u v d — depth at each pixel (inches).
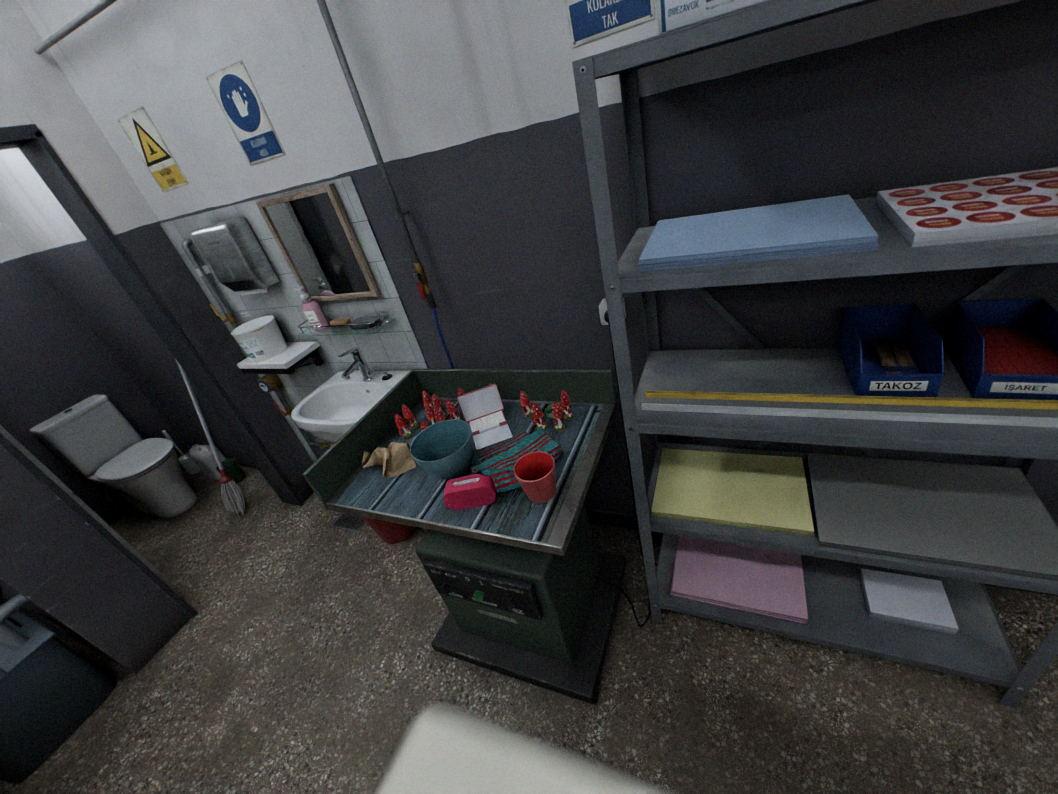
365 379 78.25
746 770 50.09
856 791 46.76
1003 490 46.84
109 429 113.92
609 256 36.98
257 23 53.16
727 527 51.63
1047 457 33.57
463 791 5.82
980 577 41.63
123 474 104.07
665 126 44.00
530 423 56.60
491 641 67.15
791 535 48.97
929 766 47.05
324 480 52.68
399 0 46.26
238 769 62.30
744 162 43.31
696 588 62.78
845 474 53.00
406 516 47.75
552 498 45.05
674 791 50.02
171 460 110.63
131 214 76.80
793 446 59.16
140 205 77.91
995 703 49.96
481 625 65.28
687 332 55.48
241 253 71.05
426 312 69.46
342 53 49.46
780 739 51.63
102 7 57.58
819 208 38.36
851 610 56.85
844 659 56.66
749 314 51.43
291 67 54.73
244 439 98.28
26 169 86.28
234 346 92.99
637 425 46.13
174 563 101.24
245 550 99.39
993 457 50.53
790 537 48.80
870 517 47.75
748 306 50.96
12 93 64.01
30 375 105.99
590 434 52.06
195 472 132.32
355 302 73.56
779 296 49.12
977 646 50.77
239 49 55.89
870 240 31.27
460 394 60.45
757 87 39.79
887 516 47.40
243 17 53.37
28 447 105.98
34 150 67.89
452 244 60.70
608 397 55.94
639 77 42.52
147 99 65.73
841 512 49.02
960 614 53.75
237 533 104.92
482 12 44.19
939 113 36.54
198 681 75.09
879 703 52.27
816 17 35.19
